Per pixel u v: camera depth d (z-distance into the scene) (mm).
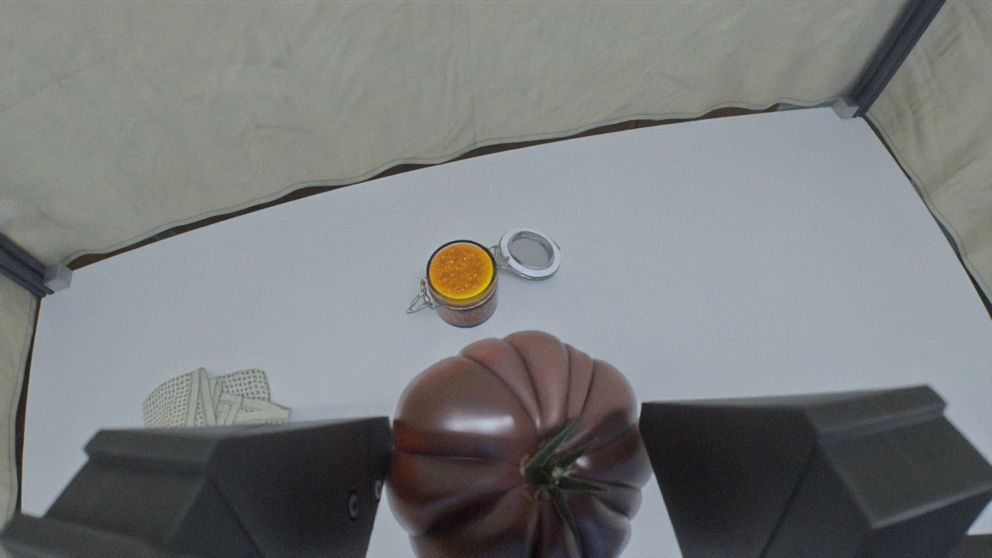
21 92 285
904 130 558
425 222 517
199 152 431
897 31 481
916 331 459
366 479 116
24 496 361
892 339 455
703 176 551
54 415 406
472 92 483
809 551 51
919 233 524
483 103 504
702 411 92
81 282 483
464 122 516
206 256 499
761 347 454
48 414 406
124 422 409
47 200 394
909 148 556
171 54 326
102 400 418
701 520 90
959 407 415
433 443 125
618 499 137
